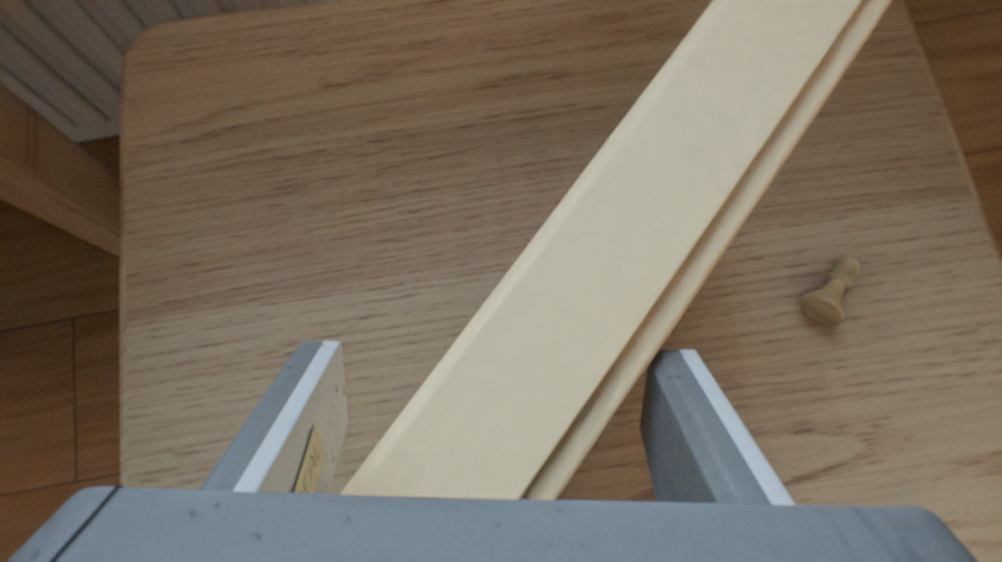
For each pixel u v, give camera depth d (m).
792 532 0.068
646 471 0.308
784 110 0.134
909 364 0.318
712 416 0.109
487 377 0.122
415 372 0.323
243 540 0.066
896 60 0.362
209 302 0.335
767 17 0.140
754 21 0.140
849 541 0.067
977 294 0.326
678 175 0.131
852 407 0.313
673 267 0.126
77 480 0.754
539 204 0.344
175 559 0.063
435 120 0.359
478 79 0.365
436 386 0.122
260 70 0.369
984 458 0.306
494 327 0.124
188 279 0.338
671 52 0.366
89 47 0.577
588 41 0.369
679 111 0.135
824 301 0.308
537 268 0.127
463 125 0.357
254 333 0.330
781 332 0.324
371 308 0.332
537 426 0.119
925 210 0.339
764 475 0.093
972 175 0.827
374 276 0.336
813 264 0.332
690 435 0.106
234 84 0.367
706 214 0.129
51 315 0.806
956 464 0.305
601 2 0.376
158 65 0.372
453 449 0.119
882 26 0.368
